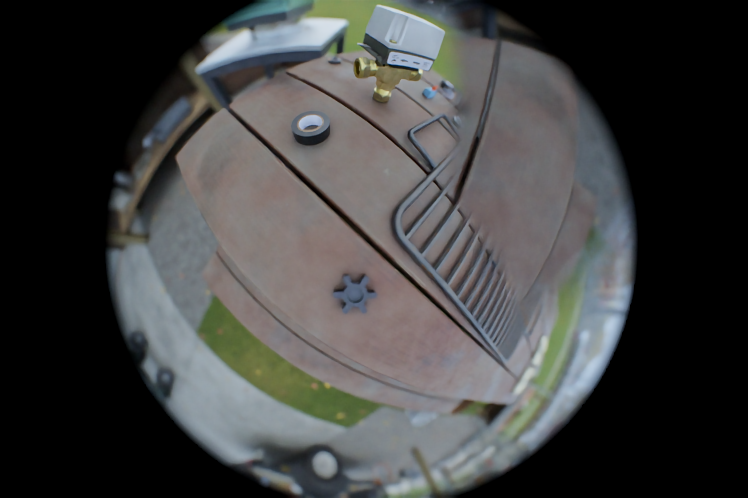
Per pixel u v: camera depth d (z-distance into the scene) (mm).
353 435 765
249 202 135
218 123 117
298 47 133
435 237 176
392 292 170
